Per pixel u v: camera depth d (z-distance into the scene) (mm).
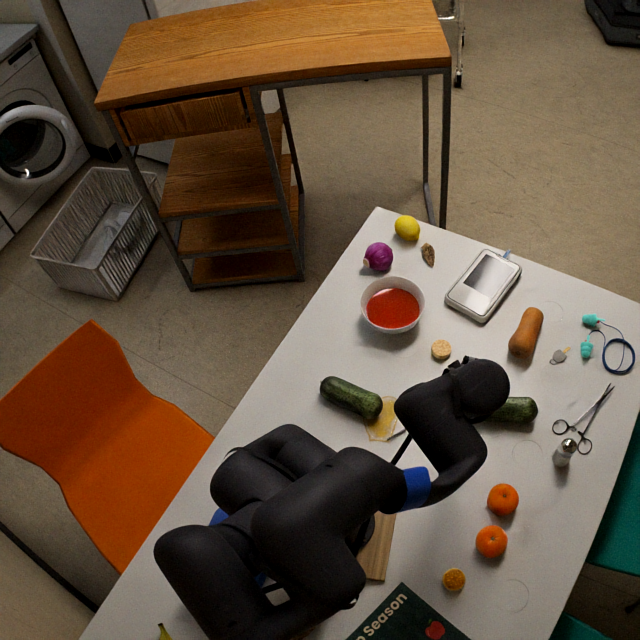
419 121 2862
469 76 3038
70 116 2796
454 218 2481
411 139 2792
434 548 1083
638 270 2220
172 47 1744
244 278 2377
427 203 2512
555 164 2595
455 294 1366
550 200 2476
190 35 1772
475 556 1063
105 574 1824
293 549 581
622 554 1250
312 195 2658
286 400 1301
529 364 1271
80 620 1439
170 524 1173
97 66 2478
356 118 2930
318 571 577
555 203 2464
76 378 1441
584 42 3163
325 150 2819
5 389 2289
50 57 2474
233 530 709
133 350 2315
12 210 2709
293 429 915
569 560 1027
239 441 1260
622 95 2845
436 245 1486
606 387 1213
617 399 1194
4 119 2290
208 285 2404
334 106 3008
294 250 2228
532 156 2639
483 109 2866
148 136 1746
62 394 1428
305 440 899
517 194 2517
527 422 1167
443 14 2631
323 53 1599
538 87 2932
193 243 2242
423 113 2260
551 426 1185
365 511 641
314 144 2854
